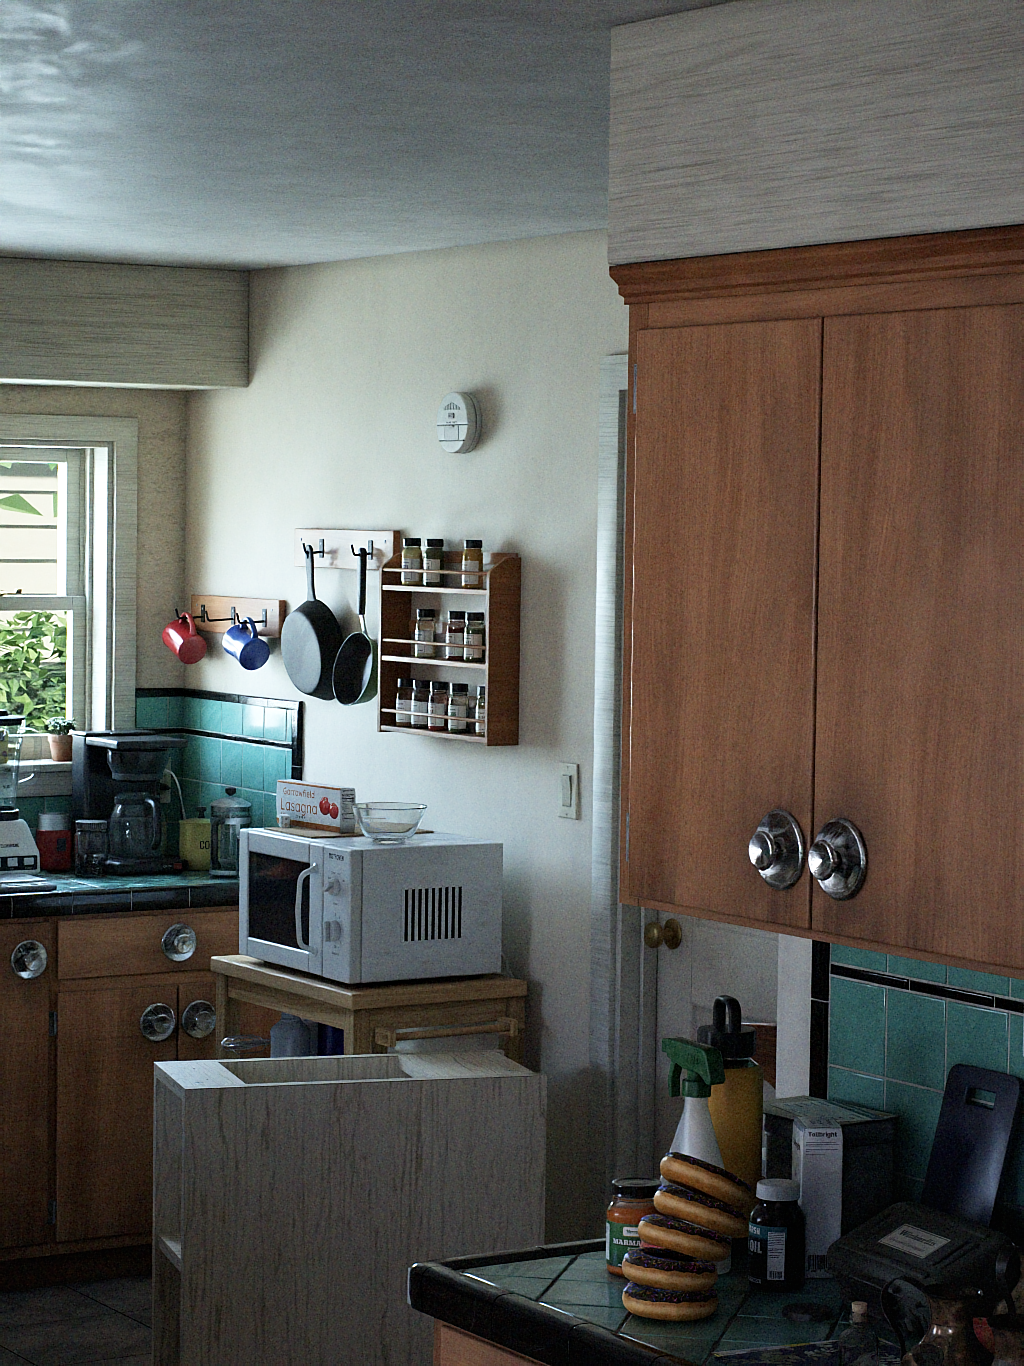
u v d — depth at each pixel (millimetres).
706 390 3687
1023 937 3248
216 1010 7039
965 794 3319
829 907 3512
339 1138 6079
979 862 3303
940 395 3342
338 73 4273
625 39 3794
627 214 3797
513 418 6837
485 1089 6159
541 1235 6209
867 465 3444
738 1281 3708
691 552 3716
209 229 6677
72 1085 7373
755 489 3612
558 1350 3485
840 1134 3720
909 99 3361
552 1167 6758
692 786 3722
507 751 6879
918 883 3385
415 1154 6125
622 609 6508
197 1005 7530
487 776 6948
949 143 3309
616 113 3813
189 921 7511
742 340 3628
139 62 4194
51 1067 7355
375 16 3776
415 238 6824
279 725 7712
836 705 3496
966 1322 3104
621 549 6502
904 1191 3887
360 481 7386
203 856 7843
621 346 6495
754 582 3616
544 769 6759
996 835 3280
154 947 7466
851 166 3444
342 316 7444
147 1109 7479
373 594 7345
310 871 6662
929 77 3333
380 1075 6383
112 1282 7508
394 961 6625
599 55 4070
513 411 6837
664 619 3764
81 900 7340
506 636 6811
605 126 4811
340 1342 6102
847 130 3448
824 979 4006
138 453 8050
